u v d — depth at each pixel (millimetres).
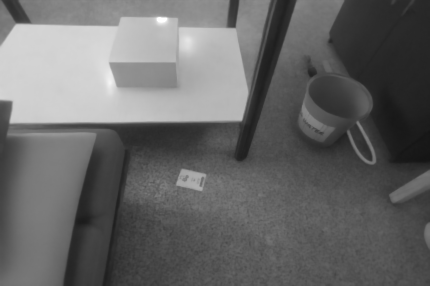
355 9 1408
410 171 1178
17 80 1045
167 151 1166
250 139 1016
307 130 1175
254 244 953
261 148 1205
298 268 913
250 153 1185
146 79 1028
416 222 1038
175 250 925
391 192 1110
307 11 1970
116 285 851
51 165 512
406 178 1155
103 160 640
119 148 713
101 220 585
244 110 935
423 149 1105
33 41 1197
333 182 1122
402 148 1098
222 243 949
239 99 1053
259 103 842
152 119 967
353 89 1149
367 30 1313
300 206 1050
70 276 488
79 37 1235
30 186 474
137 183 1068
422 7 1004
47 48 1173
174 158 1147
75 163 545
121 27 1079
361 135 1285
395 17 1133
